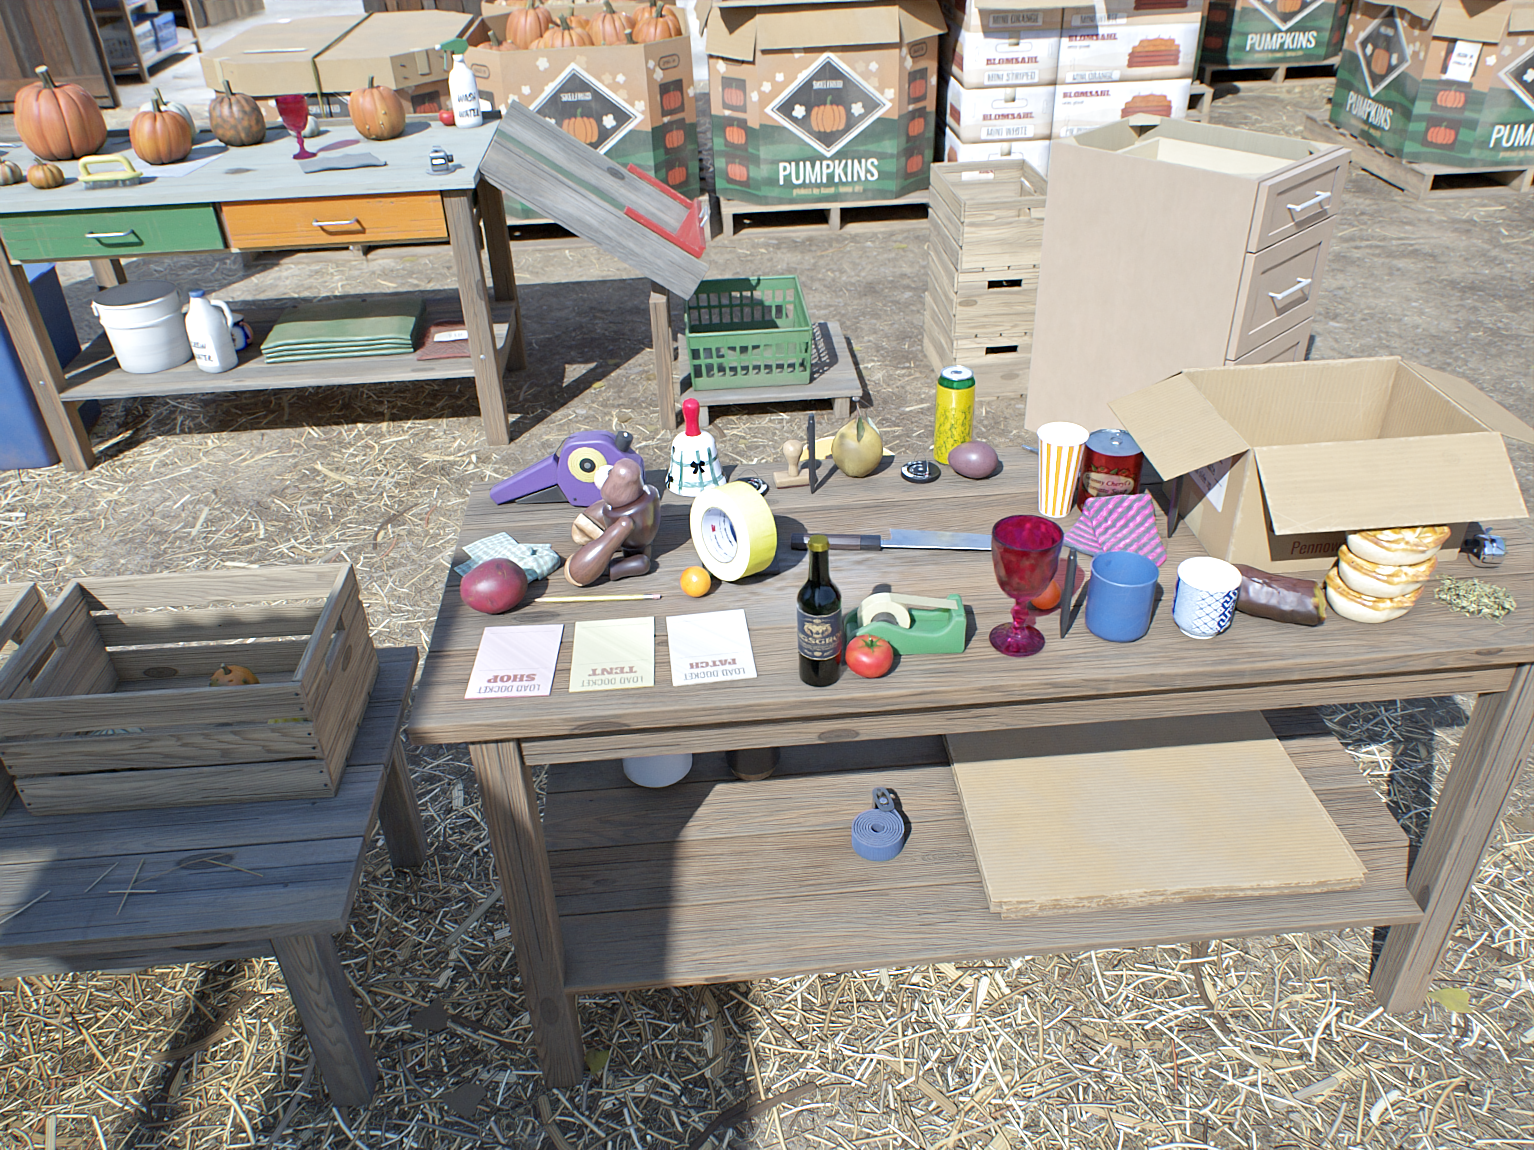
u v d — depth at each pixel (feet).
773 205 17.630
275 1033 6.522
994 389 12.855
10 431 11.997
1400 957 6.225
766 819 6.674
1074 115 17.229
